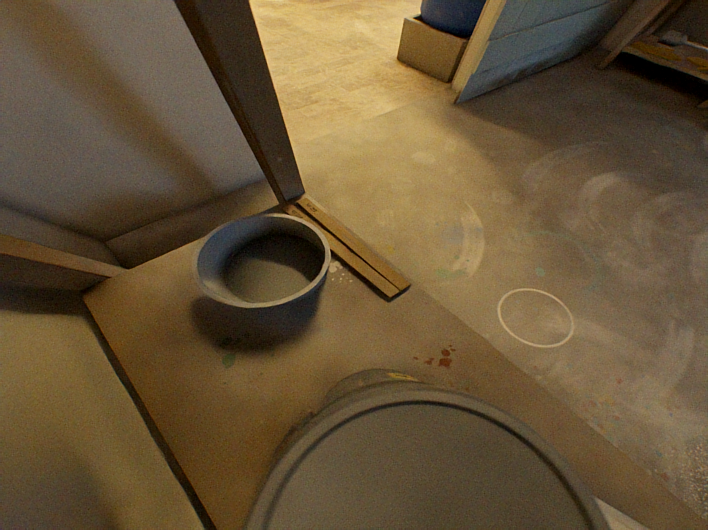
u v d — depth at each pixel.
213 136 0.665
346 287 0.477
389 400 0.191
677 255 0.812
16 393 0.297
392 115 1.108
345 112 1.106
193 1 0.226
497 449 0.181
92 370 0.397
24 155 0.487
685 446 0.569
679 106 1.219
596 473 0.357
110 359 0.440
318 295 0.468
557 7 0.947
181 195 0.771
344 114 1.099
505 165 0.982
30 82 0.412
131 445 0.354
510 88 1.244
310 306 0.457
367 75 1.254
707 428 0.586
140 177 0.651
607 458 0.366
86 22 0.391
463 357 0.425
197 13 0.234
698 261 0.804
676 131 1.124
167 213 0.801
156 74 0.491
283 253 0.503
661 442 0.571
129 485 0.314
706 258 0.810
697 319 0.712
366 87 1.204
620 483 0.353
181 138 0.624
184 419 0.371
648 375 0.637
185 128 0.608
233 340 0.425
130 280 0.469
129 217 0.736
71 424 0.316
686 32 1.250
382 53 1.363
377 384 0.254
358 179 0.921
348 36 1.442
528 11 0.879
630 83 1.305
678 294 0.746
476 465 0.176
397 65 1.309
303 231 0.481
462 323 0.452
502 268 0.768
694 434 0.580
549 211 0.880
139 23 0.422
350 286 0.478
